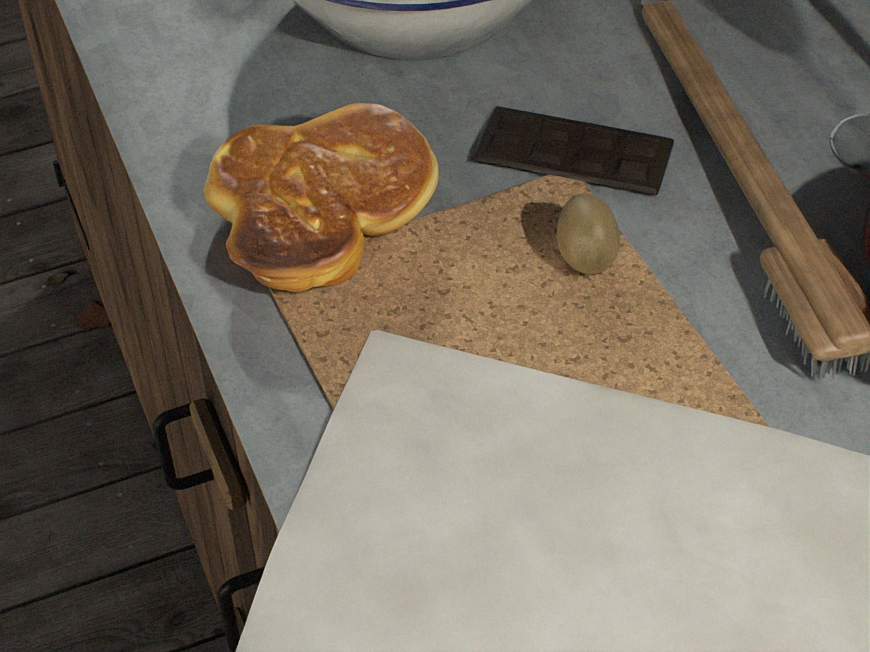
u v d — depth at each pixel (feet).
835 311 3.155
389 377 3.237
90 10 4.082
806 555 2.941
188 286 3.442
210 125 3.781
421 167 3.389
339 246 3.298
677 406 3.167
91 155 5.441
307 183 3.406
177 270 3.474
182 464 5.791
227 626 4.197
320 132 3.487
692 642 2.830
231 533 4.778
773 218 3.365
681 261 3.452
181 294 3.427
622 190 3.600
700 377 3.222
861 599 2.877
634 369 3.240
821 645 2.819
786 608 2.870
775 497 3.021
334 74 3.891
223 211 3.451
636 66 3.881
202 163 3.695
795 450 3.090
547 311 3.349
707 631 2.843
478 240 3.490
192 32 4.013
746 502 3.015
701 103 3.670
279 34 3.998
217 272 3.467
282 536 3.009
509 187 3.616
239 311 3.390
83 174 6.076
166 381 5.343
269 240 3.324
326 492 3.062
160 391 5.726
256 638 2.904
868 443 3.119
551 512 3.012
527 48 3.936
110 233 5.696
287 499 3.069
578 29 3.980
